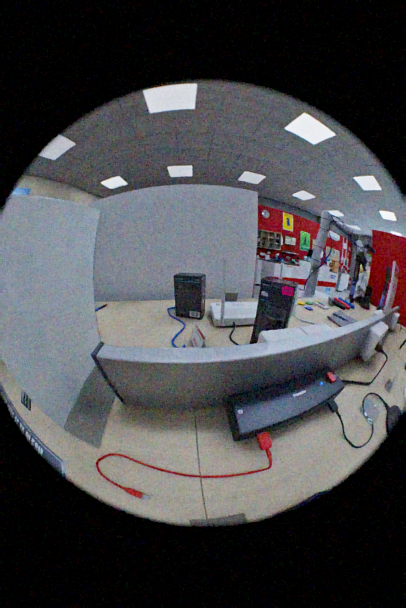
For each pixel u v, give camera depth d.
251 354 0.138
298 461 0.062
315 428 0.102
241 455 0.096
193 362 0.129
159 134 0.895
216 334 0.359
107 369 0.126
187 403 0.160
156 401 0.155
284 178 2.104
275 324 0.272
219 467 0.081
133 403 0.157
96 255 0.522
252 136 0.941
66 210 0.081
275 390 0.154
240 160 1.776
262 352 0.139
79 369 0.159
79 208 0.102
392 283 0.151
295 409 0.118
